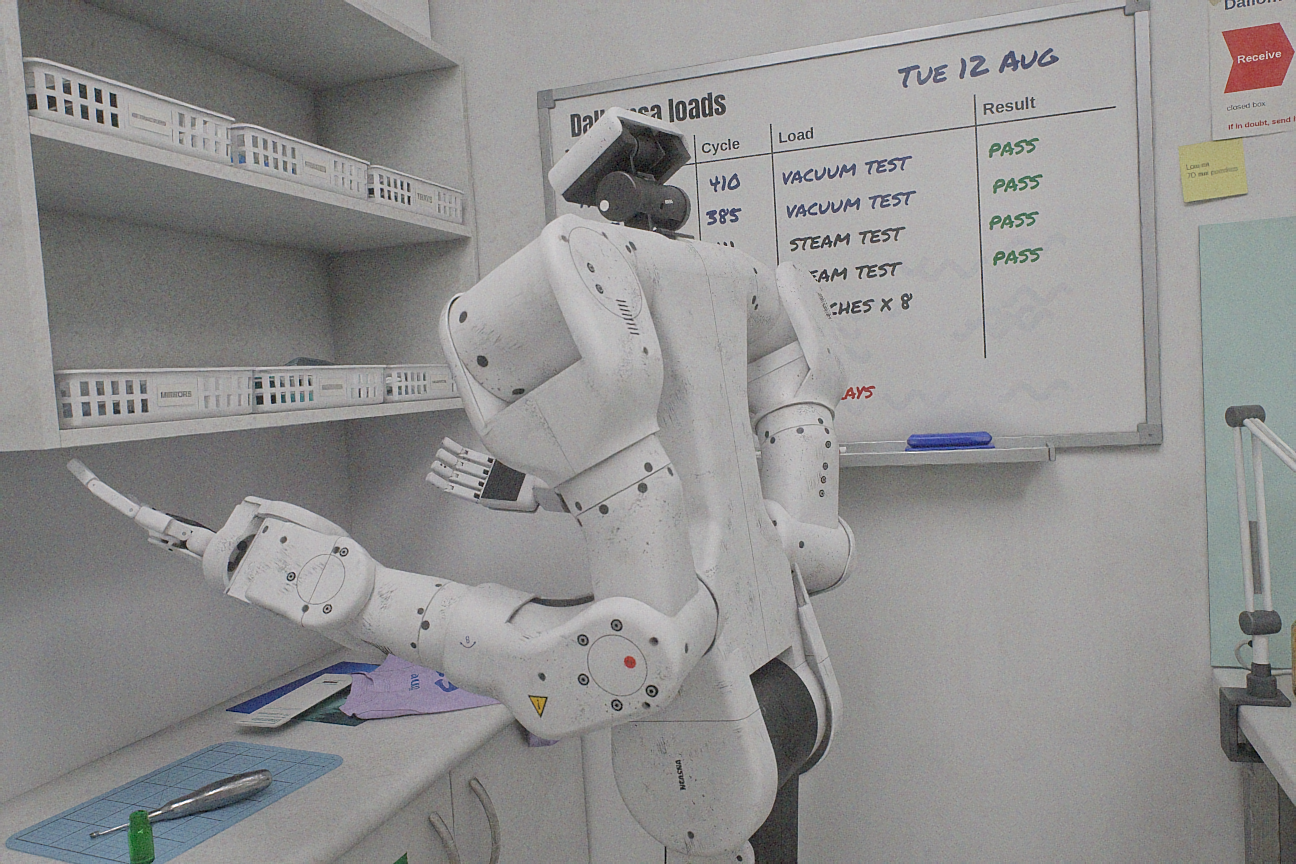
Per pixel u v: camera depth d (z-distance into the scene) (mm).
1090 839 1420
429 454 1721
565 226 728
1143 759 1388
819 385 1081
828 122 1449
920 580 1468
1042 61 1351
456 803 1267
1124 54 1318
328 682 1456
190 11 1326
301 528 853
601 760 1661
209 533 934
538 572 1671
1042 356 1380
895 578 1480
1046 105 1354
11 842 1023
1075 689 1410
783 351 1098
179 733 1336
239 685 1502
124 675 1304
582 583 1646
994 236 1388
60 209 1205
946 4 1394
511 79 1617
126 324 1316
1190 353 1330
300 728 1326
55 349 1213
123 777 1189
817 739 993
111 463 1297
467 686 797
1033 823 1443
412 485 1737
